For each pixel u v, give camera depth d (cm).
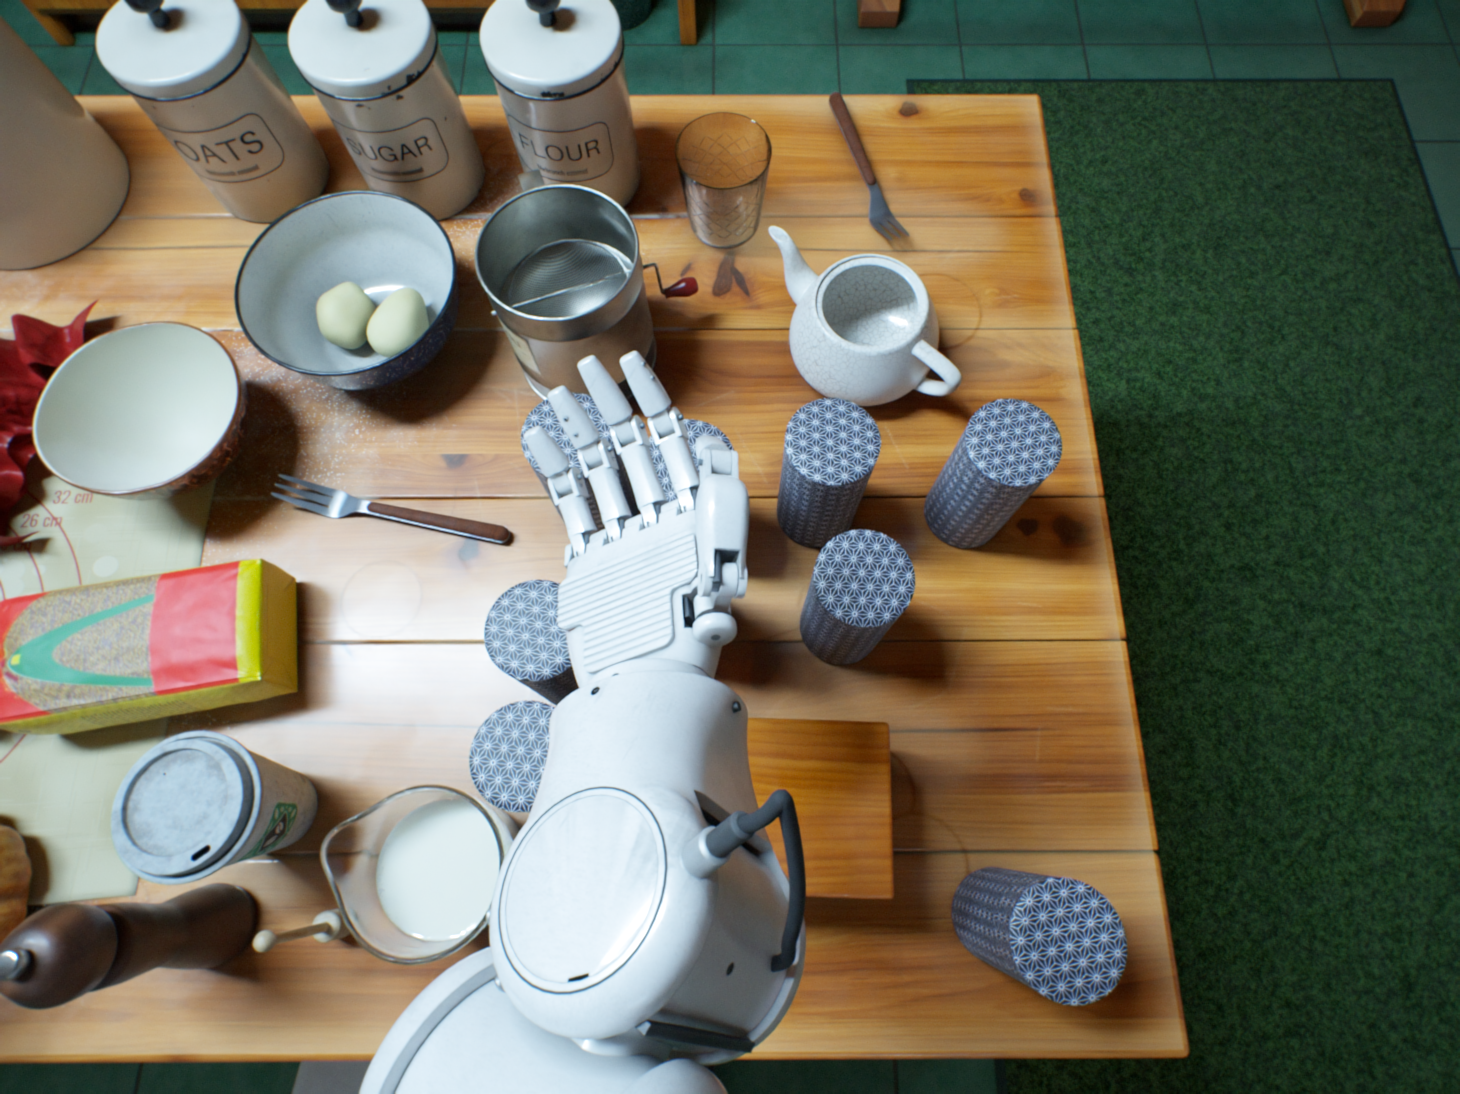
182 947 52.9
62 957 43.4
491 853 55.5
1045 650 66.0
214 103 67.0
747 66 204.1
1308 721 152.6
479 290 76.9
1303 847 145.6
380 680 65.2
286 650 63.5
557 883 24.8
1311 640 157.5
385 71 64.3
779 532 69.2
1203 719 152.7
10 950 42.3
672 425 39.0
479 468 71.0
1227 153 194.9
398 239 74.2
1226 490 167.3
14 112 68.0
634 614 34.3
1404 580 161.3
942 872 60.7
